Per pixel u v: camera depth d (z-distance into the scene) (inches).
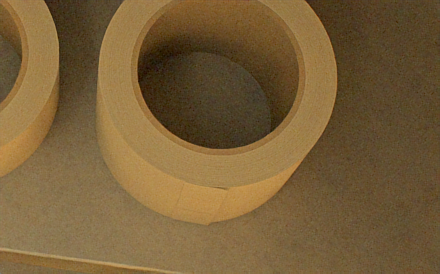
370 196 22.57
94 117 23.18
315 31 20.43
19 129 21.10
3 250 22.51
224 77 23.35
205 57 23.48
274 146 19.86
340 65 23.35
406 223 22.40
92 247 22.45
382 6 23.69
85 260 22.39
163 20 20.99
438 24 23.55
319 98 20.08
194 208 21.35
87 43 23.63
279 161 19.78
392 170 22.71
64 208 22.68
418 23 23.56
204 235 22.45
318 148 22.88
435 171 22.67
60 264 23.00
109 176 22.84
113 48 20.44
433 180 22.62
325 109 20.02
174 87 23.32
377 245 22.29
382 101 23.11
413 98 23.11
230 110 23.15
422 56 23.36
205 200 20.62
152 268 22.31
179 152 19.87
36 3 21.78
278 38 20.91
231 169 19.76
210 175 19.74
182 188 20.22
